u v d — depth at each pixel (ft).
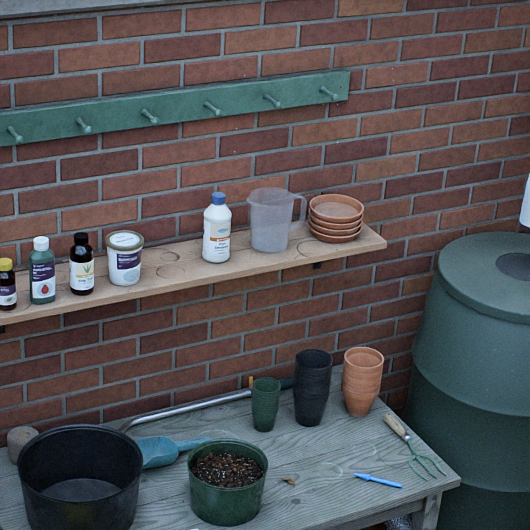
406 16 10.241
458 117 11.047
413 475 10.154
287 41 9.768
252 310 10.914
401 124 10.754
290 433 10.579
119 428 10.327
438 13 10.394
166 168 9.777
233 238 10.264
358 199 10.910
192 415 10.725
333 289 11.262
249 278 10.711
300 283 11.029
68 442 9.647
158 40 9.198
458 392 10.614
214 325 10.762
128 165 9.578
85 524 8.925
